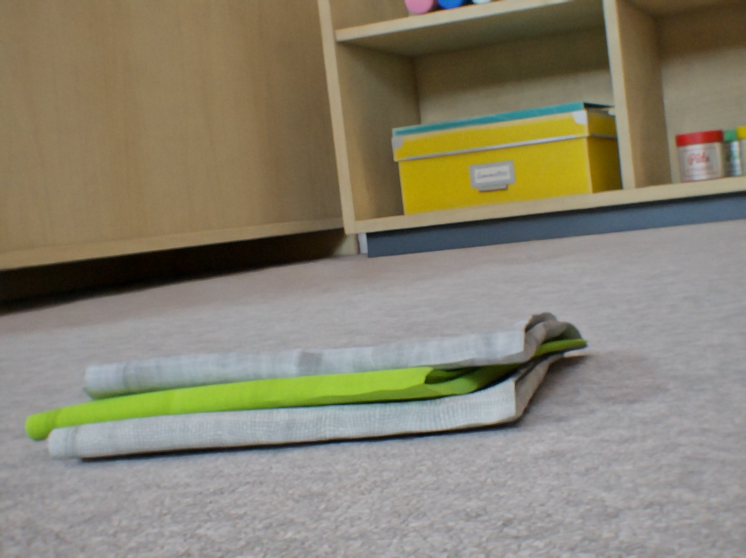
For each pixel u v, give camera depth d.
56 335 0.935
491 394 0.328
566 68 2.140
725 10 2.040
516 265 1.187
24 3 1.462
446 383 0.342
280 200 2.032
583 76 2.131
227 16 1.922
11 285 1.953
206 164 1.821
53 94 1.498
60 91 1.511
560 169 1.868
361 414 0.331
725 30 2.042
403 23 1.880
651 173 1.911
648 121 1.928
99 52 1.595
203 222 1.798
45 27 1.495
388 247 1.939
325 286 1.208
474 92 2.201
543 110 1.872
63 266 2.080
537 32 2.086
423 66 2.230
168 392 0.355
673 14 2.058
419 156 1.940
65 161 1.508
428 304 0.812
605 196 1.783
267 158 2.003
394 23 1.885
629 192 1.770
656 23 2.080
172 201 1.725
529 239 1.858
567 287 0.820
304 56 2.169
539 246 1.608
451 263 1.401
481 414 0.323
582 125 1.846
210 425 0.338
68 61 1.532
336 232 2.284
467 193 1.922
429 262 1.501
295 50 2.137
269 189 2.000
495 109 2.190
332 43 1.912
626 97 1.778
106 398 0.372
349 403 0.341
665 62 2.080
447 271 1.226
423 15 1.868
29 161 1.444
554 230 1.844
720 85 2.052
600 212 1.817
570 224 1.834
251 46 1.987
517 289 0.856
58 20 1.521
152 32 1.717
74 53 1.545
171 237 1.699
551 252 1.386
